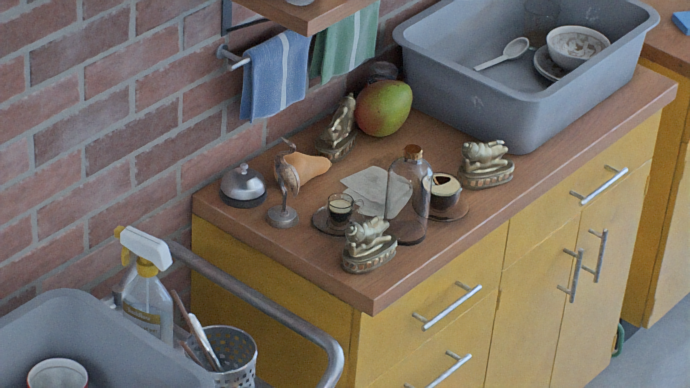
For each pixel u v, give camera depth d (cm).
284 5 268.3
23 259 274.4
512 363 347.7
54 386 265.6
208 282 311.4
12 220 268.5
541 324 350.9
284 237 294.9
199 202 302.8
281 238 294.6
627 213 362.3
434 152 319.6
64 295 263.7
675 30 375.5
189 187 302.7
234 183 300.0
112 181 284.4
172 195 299.8
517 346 345.9
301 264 291.2
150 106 284.2
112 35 268.1
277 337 304.6
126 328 258.4
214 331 264.3
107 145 279.0
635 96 341.4
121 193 287.8
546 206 327.2
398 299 294.8
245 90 295.8
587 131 329.4
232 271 305.1
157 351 254.8
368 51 318.3
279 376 309.3
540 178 315.0
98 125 275.1
